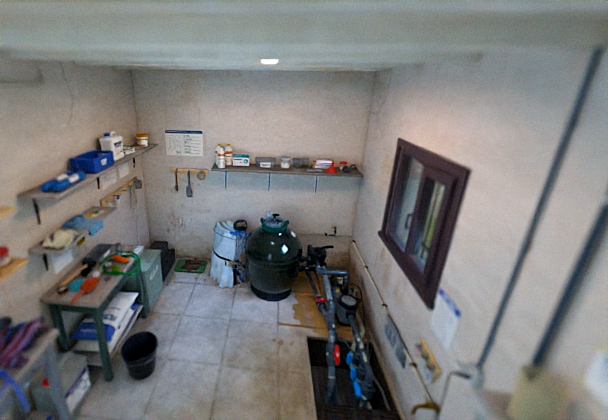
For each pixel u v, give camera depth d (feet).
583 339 3.083
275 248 9.665
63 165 7.355
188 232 12.607
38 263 6.691
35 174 6.494
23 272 6.289
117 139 8.676
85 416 6.805
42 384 6.295
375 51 4.951
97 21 3.415
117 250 8.616
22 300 6.295
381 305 8.484
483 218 4.599
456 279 5.187
